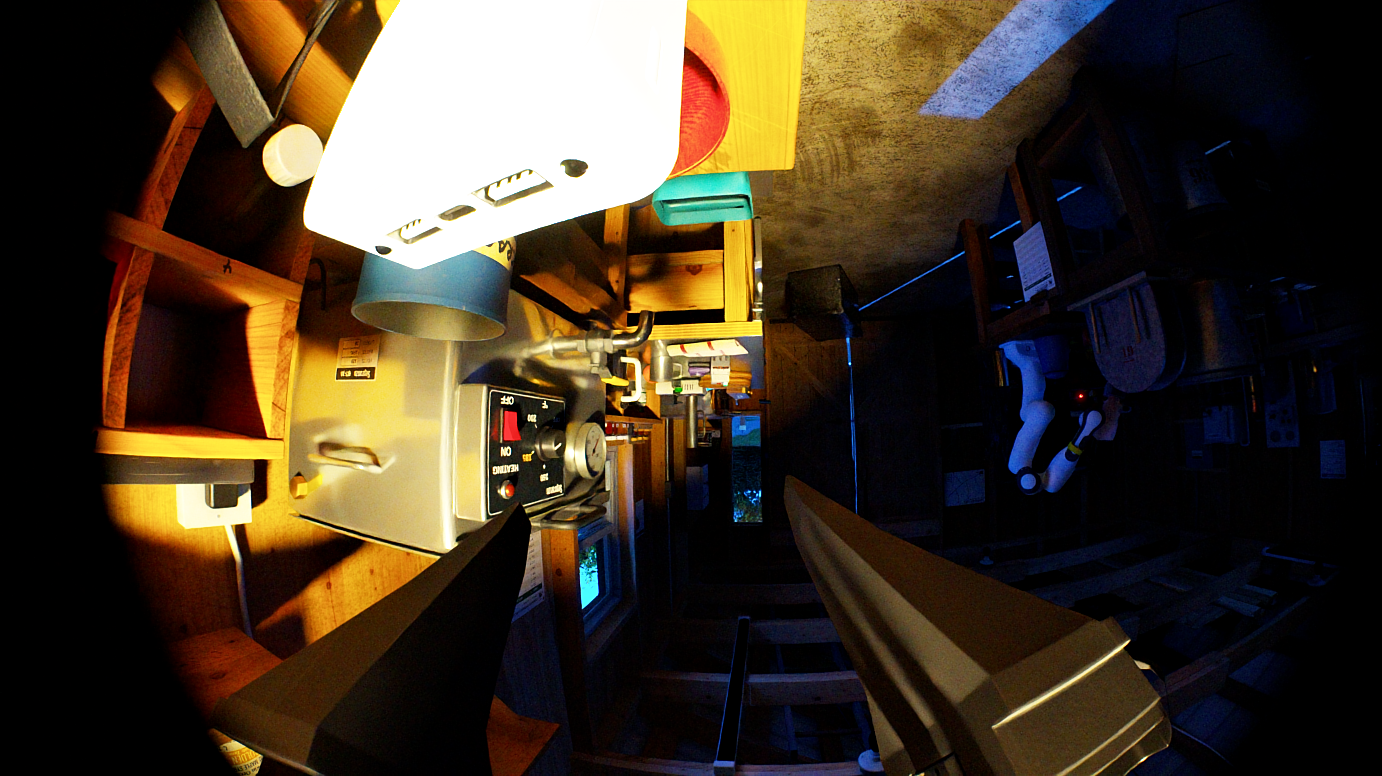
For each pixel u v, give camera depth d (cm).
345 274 38.1
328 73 13.4
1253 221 145.1
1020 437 161.7
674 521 296.6
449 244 6.6
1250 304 99.7
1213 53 63.6
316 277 38.4
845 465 379.0
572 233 56.9
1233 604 123.4
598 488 62.1
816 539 9.0
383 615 5.1
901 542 7.3
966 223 200.6
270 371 16.1
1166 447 289.1
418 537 28.8
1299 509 135.1
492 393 32.3
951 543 355.5
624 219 74.9
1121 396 135.8
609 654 151.9
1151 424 312.2
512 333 41.0
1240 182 82.8
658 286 90.5
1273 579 132.2
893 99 121.7
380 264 17.5
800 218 209.5
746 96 20.8
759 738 174.7
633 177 5.4
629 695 152.3
